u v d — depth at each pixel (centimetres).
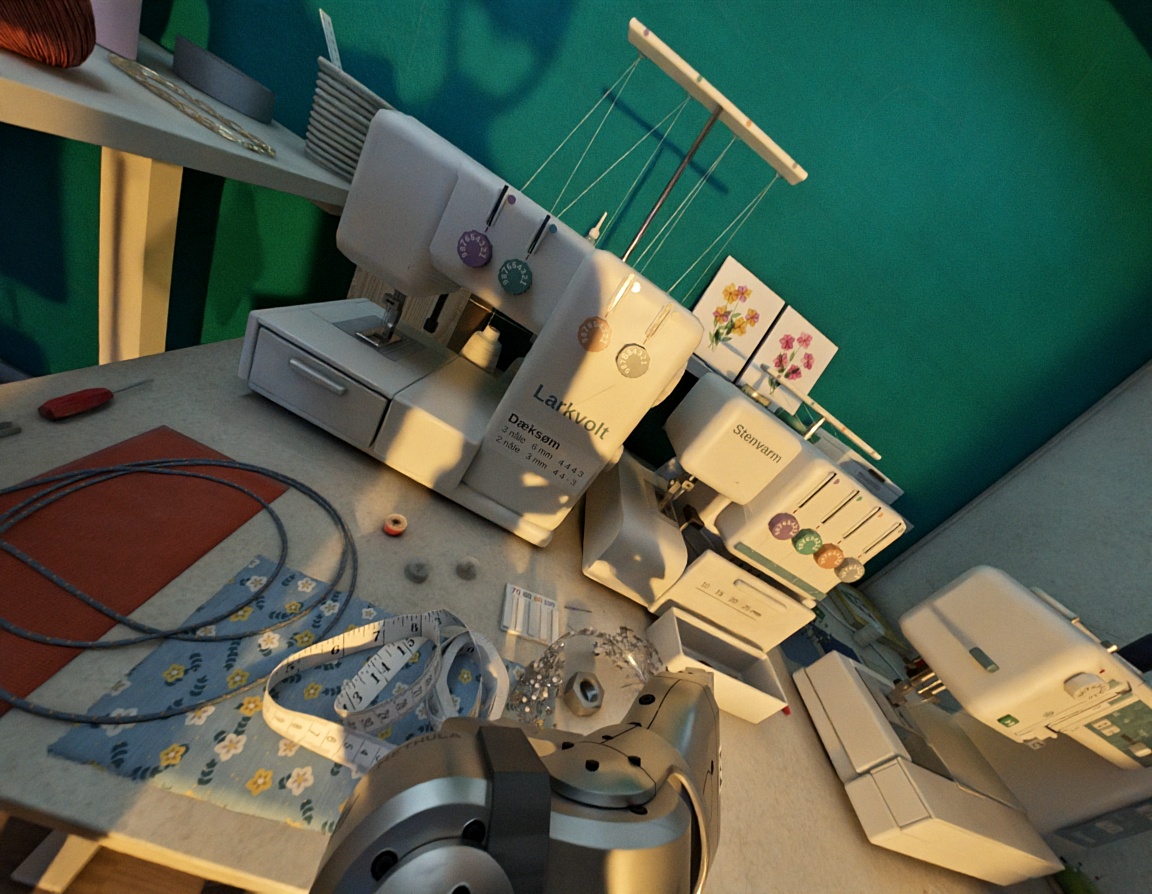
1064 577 72.9
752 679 44.3
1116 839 41.4
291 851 16.1
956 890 37.4
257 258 76.9
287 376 33.6
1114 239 66.3
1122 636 62.3
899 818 33.5
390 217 30.5
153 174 52.8
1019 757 45.8
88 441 24.1
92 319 84.5
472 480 39.6
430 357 44.8
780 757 39.0
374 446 36.7
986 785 42.1
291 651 22.2
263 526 27.2
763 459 38.6
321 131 48.8
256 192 71.2
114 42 35.7
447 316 57.6
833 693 44.9
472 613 32.0
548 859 8.2
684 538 46.4
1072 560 73.1
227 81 46.8
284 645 22.2
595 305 31.0
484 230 31.0
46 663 15.9
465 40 59.5
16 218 74.6
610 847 8.3
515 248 31.5
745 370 77.4
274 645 21.9
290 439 34.9
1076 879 46.2
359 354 36.0
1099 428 79.2
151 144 26.4
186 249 76.5
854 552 39.9
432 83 62.4
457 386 42.9
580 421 35.8
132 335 64.2
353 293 56.6
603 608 42.1
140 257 57.9
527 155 66.8
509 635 32.4
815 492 36.7
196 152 29.6
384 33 59.4
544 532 42.1
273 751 18.3
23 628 16.2
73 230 75.4
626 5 56.5
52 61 22.8
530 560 41.5
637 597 44.5
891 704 44.2
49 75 22.2
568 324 31.9
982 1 53.1
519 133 65.3
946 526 97.4
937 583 93.3
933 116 60.3
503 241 31.3
